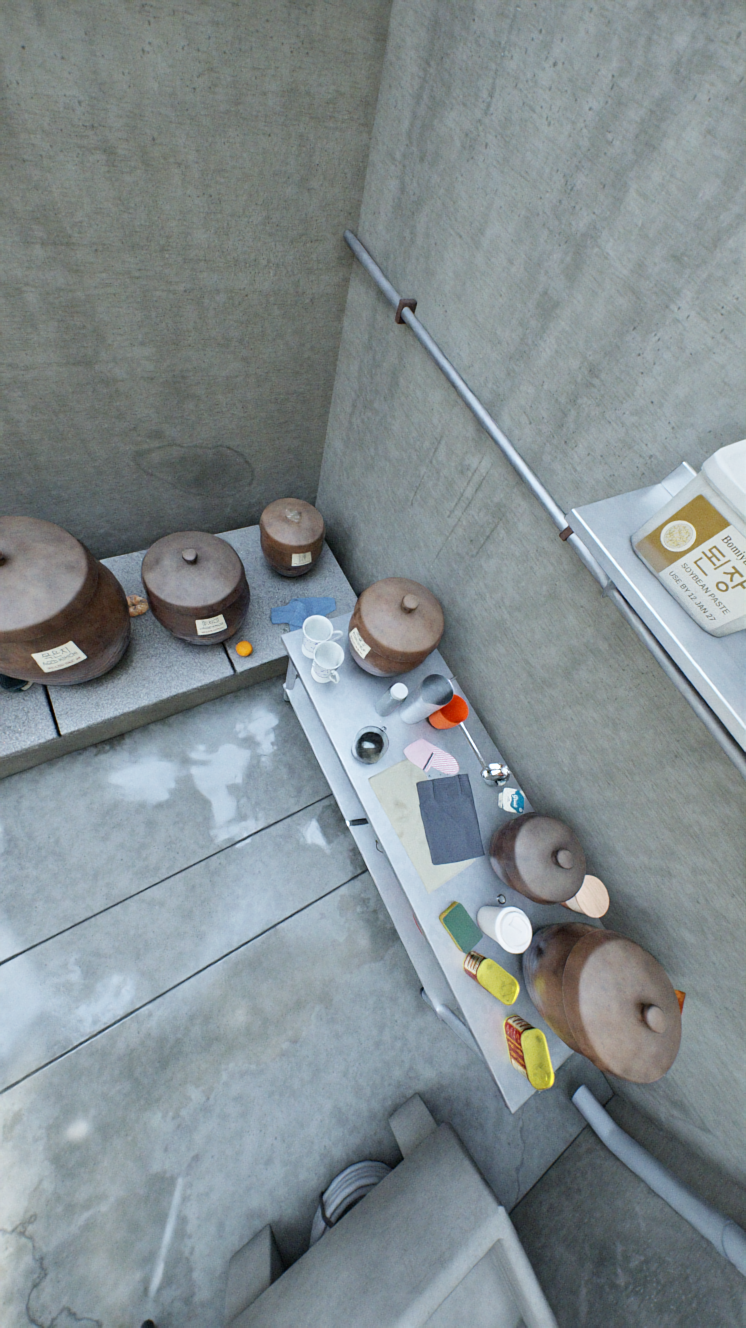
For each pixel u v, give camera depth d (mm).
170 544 1192
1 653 983
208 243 917
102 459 1240
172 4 648
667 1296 937
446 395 962
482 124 684
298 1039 1294
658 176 524
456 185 760
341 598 1683
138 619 1457
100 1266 1031
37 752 1336
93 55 655
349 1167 1186
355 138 876
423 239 864
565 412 734
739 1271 921
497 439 836
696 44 460
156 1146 1135
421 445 1100
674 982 994
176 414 1222
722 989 880
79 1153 1099
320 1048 1297
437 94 731
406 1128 1193
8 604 913
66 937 1268
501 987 894
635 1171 1135
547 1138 1333
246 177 853
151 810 1456
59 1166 1082
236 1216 1116
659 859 903
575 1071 1424
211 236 909
